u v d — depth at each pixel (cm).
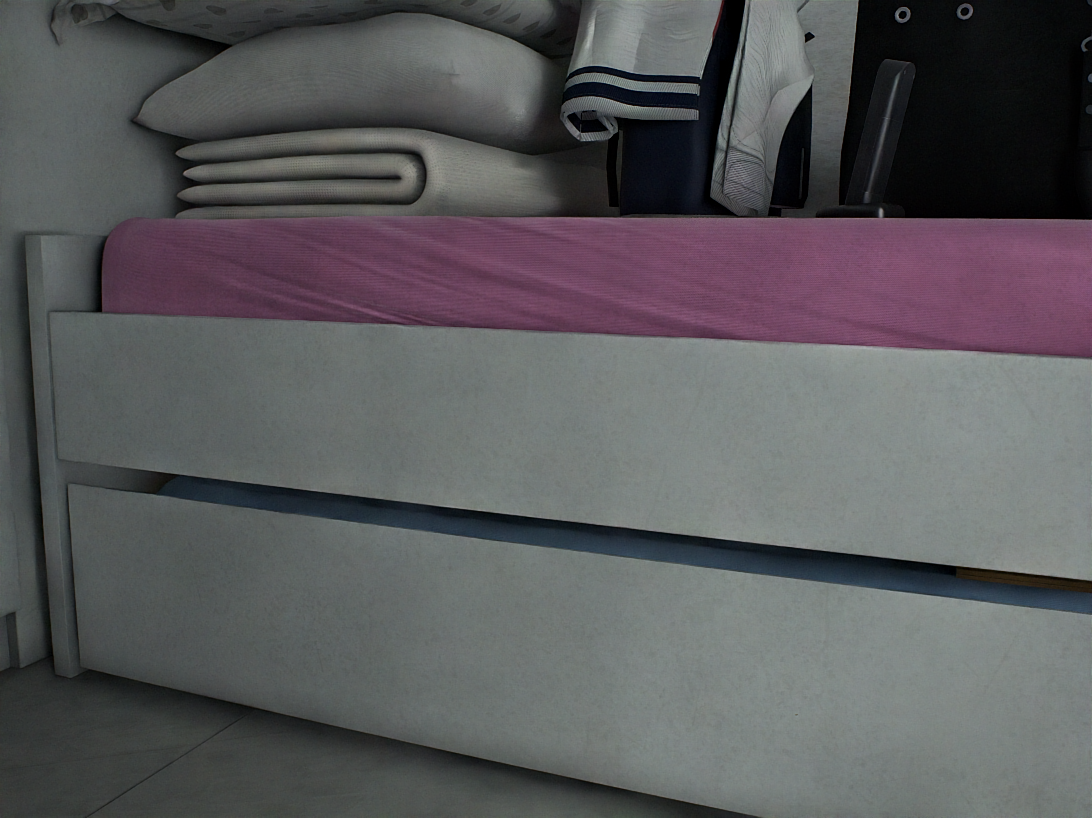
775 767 84.1
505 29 133.9
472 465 90.9
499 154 129.9
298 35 114.8
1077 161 104.0
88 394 107.2
